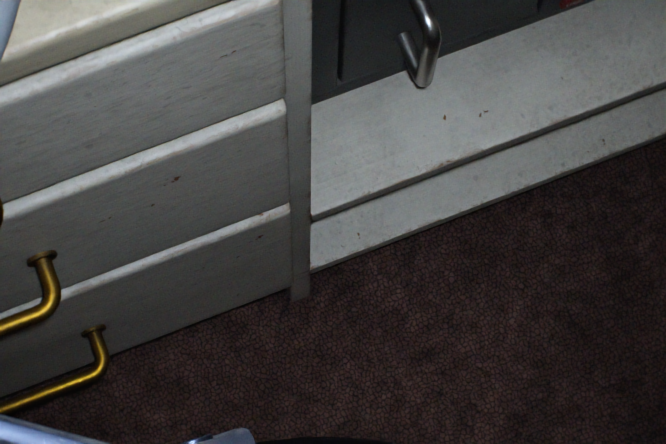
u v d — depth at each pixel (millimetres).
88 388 1498
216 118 861
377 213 1420
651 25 1262
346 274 1523
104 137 820
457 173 1428
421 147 1239
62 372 1324
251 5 735
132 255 1060
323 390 1501
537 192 1543
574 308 1520
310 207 1202
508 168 1430
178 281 1178
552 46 1257
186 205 997
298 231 1257
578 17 1262
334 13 1069
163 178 926
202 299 1266
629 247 1533
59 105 753
